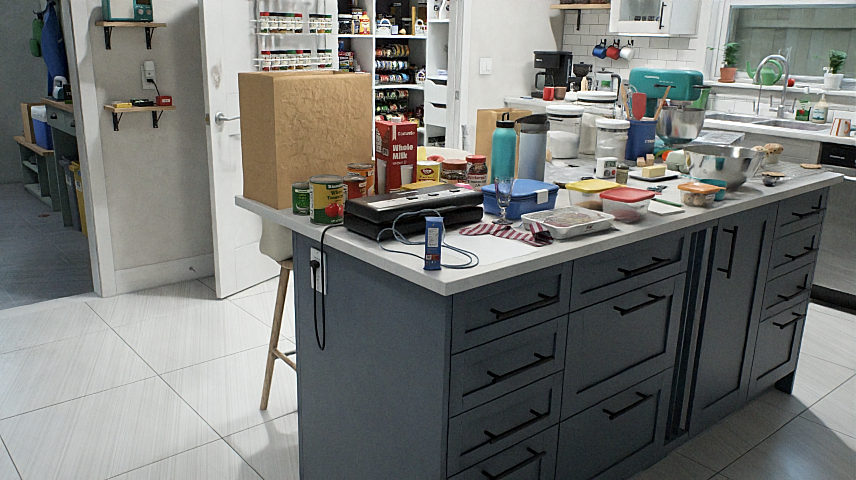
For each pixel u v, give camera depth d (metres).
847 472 2.424
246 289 3.964
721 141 3.439
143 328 3.432
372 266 1.697
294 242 1.971
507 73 5.349
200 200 4.026
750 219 2.338
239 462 2.405
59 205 5.481
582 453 2.016
